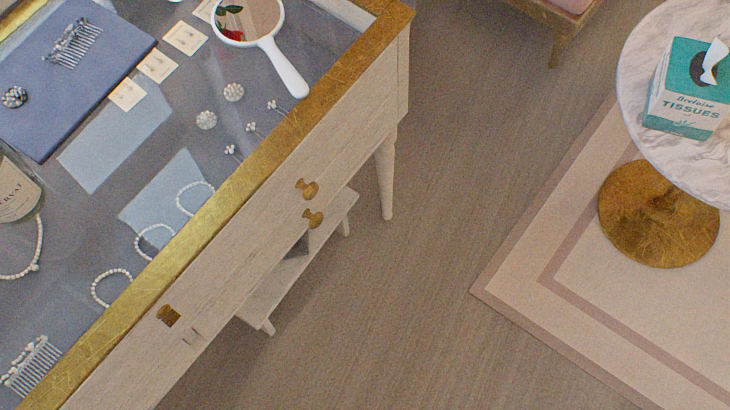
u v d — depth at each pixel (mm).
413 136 1932
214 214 984
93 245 973
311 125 1036
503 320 1715
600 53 2015
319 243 1582
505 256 1776
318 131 1085
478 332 1706
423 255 1792
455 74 2007
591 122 1920
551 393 1641
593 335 1686
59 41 1097
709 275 1733
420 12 2101
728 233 1775
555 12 1758
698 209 1783
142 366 1045
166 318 989
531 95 1968
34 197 968
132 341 972
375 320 1729
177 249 965
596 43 2029
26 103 1059
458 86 1991
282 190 1100
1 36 1126
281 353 1707
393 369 1679
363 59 1078
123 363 988
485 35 2057
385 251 1801
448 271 1772
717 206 1219
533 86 1980
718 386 1626
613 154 1878
